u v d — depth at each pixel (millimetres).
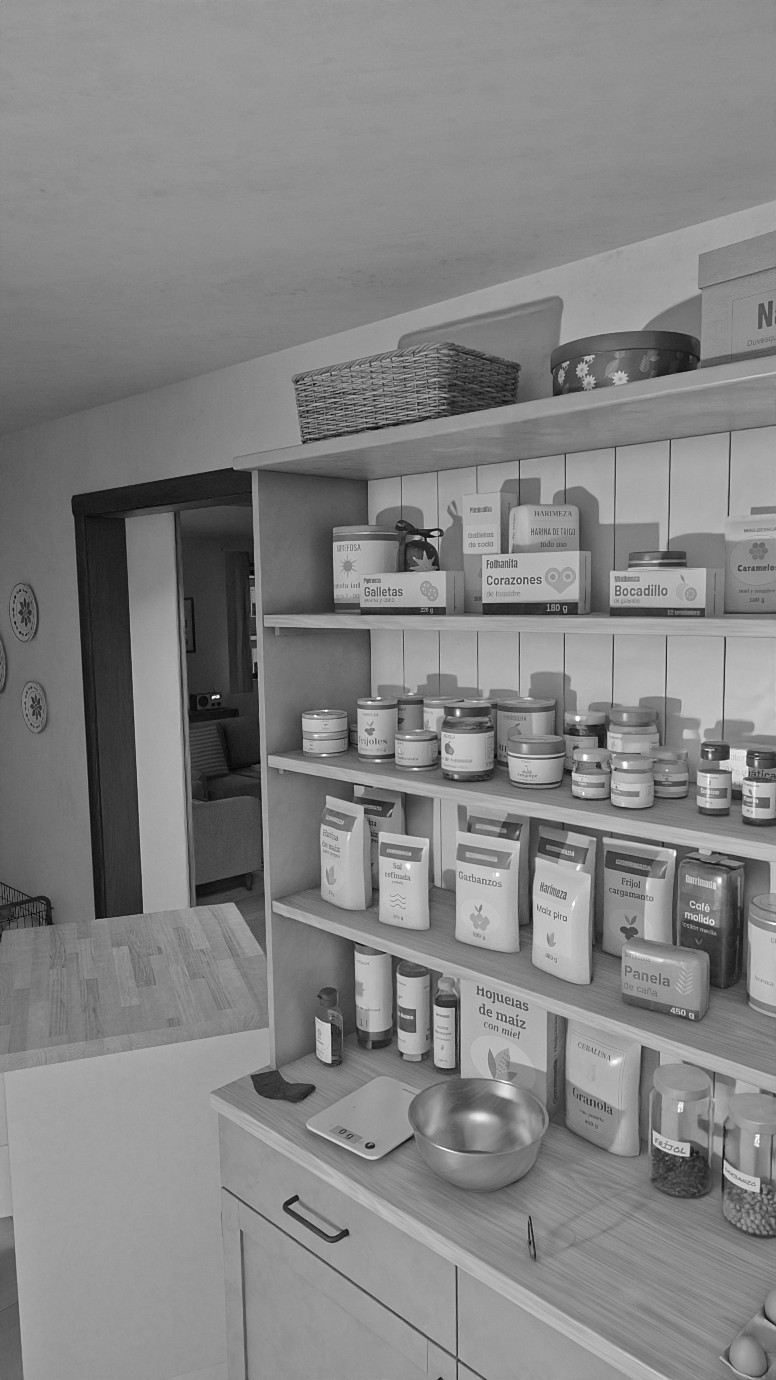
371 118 1092
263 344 2075
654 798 1378
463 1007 1781
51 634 3055
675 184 1285
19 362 2198
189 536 8836
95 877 2963
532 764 1444
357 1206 1525
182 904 3349
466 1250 1352
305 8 885
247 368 2220
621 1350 1172
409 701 1790
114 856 2962
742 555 1330
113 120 1087
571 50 961
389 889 1679
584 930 1415
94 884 2972
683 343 1263
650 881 1473
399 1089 1759
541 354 1644
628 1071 1550
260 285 1677
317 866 1917
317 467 1726
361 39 936
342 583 1788
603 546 1566
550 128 1123
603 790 1367
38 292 1696
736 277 1140
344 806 1802
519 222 1409
